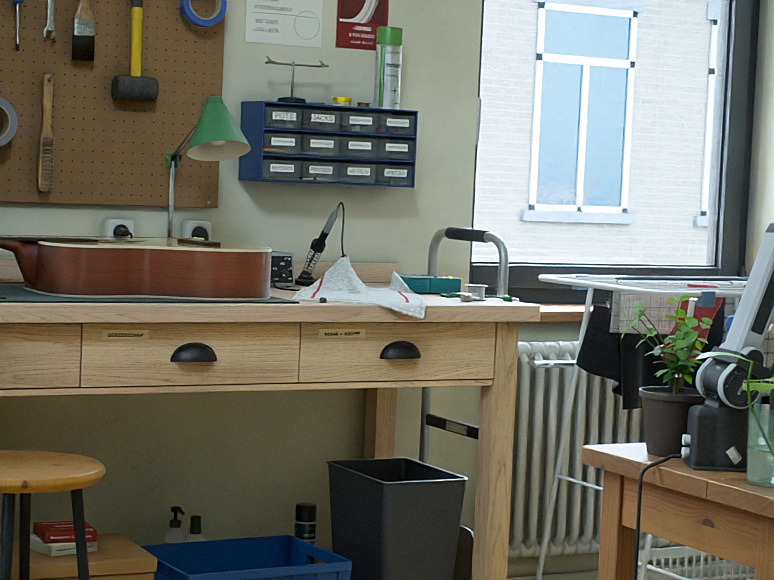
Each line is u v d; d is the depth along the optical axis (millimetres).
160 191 4304
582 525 5021
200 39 4322
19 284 3943
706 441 2593
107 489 4327
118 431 4328
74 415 4271
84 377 3605
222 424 4460
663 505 2642
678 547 4775
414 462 4341
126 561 3786
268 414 4519
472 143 4744
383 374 3938
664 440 2687
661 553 4746
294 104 4333
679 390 2771
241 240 4444
